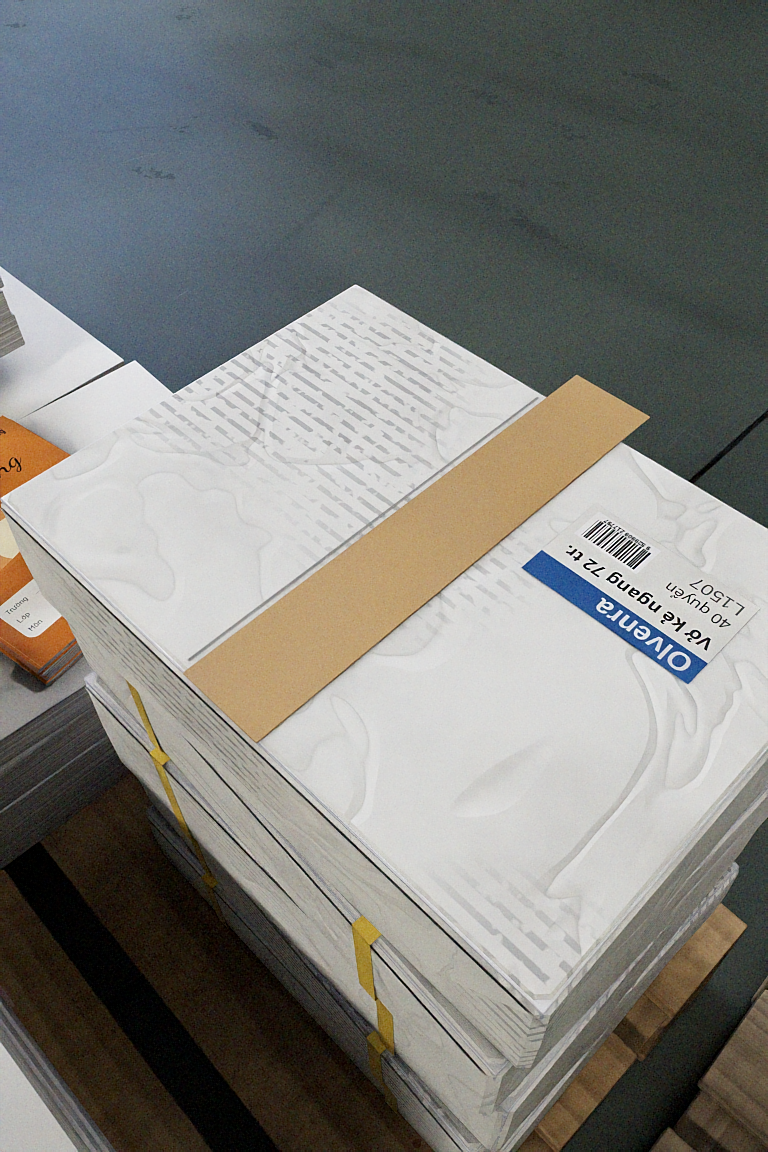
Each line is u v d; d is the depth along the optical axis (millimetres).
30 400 990
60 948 775
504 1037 381
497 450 502
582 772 391
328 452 504
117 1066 722
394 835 376
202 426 518
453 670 422
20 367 1022
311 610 441
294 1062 722
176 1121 699
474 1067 407
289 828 437
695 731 402
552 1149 701
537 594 446
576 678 418
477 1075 414
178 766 568
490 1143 526
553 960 347
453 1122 552
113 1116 702
